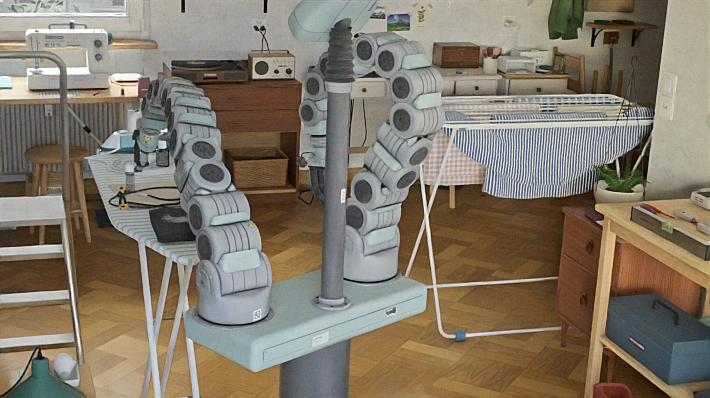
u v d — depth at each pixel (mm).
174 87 2773
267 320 2476
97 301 4807
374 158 2647
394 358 4351
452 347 4474
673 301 4113
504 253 5634
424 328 4653
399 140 2583
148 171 3516
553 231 6023
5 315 4620
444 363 4323
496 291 5106
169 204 3162
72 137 6153
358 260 2710
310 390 2605
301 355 2480
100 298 4841
